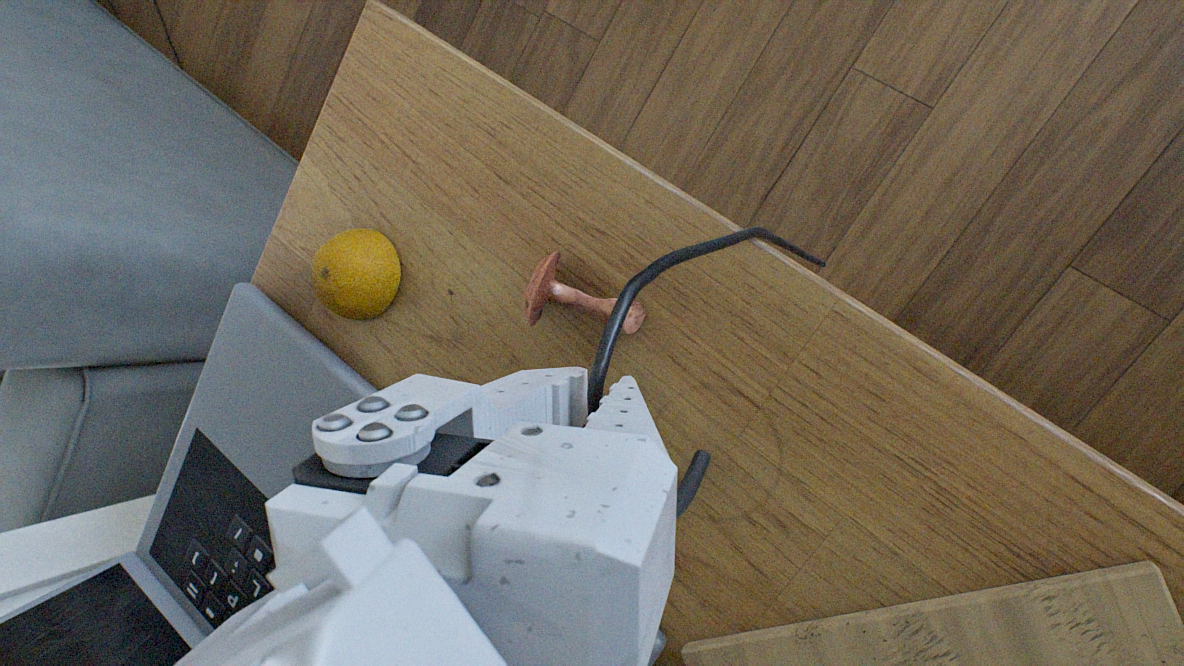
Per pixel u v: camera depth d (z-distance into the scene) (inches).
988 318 35.78
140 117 42.61
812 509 11.54
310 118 55.48
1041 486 10.09
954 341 36.52
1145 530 9.59
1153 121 32.33
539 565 3.85
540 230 13.45
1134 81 32.54
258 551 16.58
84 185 31.41
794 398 11.55
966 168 35.77
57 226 27.66
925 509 10.78
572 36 45.00
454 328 14.50
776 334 11.61
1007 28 34.60
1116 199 33.13
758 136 40.25
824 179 38.82
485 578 3.99
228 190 39.96
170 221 32.81
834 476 11.35
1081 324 34.06
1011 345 35.41
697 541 12.46
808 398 11.45
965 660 10.33
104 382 32.70
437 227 14.52
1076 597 9.67
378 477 4.58
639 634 4.09
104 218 29.82
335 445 4.71
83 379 32.00
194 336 34.78
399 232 14.97
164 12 62.38
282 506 4.55
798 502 11.63
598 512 4.07
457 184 14.23
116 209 31.06
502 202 13.78
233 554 17.01
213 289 33.88
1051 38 33.84
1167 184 32.26
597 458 4.75
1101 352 33.78
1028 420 10.11
